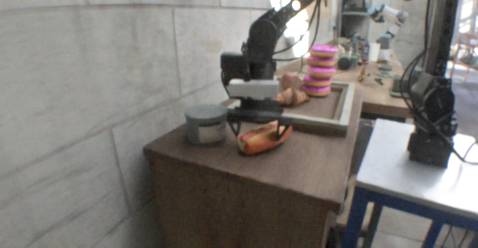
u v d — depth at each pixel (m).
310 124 0.664
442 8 0.479
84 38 0.473
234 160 0.543
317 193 0.439
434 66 0.519
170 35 0.686
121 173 0.610
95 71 0.508
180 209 0.642
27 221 0.418
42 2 0.390
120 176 0.611
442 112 0.529
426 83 0.532
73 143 0.490
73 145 0.490
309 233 0.481
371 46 2.043
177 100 0.755
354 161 1.786
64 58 0.445
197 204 0.604
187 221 0.646
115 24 0.530
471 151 0.620
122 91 0.577
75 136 0.490
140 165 0.661
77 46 0.464
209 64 0.874
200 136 0.595
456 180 0.510
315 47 0.890
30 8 0.376
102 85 0.528
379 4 2.089
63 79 0.450
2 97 0.361
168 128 0.737
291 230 0.499
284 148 0.589
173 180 0.614
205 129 0.587
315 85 0.926
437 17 0.498
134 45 0.585
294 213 0.481
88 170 0.526
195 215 0.622
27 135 0.406
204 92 0.873
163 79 0.690
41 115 0.424
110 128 0.565
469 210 0.423
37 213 0.435
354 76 1.538
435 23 0.507
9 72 0.365
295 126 0.683
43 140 0.433
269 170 0.506
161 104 0.700
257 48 0.517
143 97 0.637
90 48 0.489
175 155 0.567
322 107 0.846
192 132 0.601
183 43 0.737
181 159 0.557
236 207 0.547
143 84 0.630
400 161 0.592
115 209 0.607
